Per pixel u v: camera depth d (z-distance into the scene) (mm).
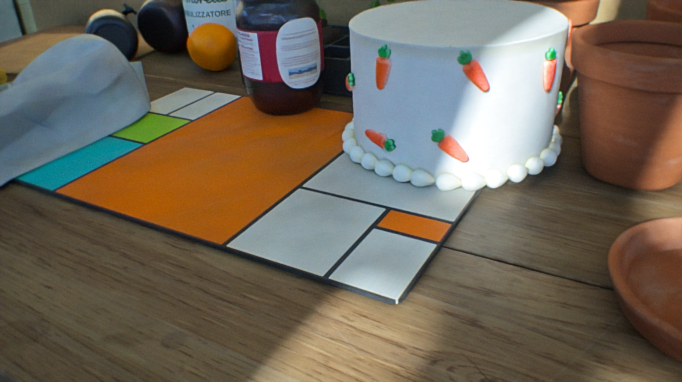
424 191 396
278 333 282
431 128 381
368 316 290
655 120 350
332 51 630
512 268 319
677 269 298
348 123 487
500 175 388
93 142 510
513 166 396
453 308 292
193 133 516
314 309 297
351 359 264
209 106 579
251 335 282
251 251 342
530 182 406
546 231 350
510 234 349
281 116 543
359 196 395
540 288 302
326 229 359
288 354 269
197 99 601
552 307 288
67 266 344
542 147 413
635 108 351
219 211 387
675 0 497
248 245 348
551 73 373
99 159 476
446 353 264
